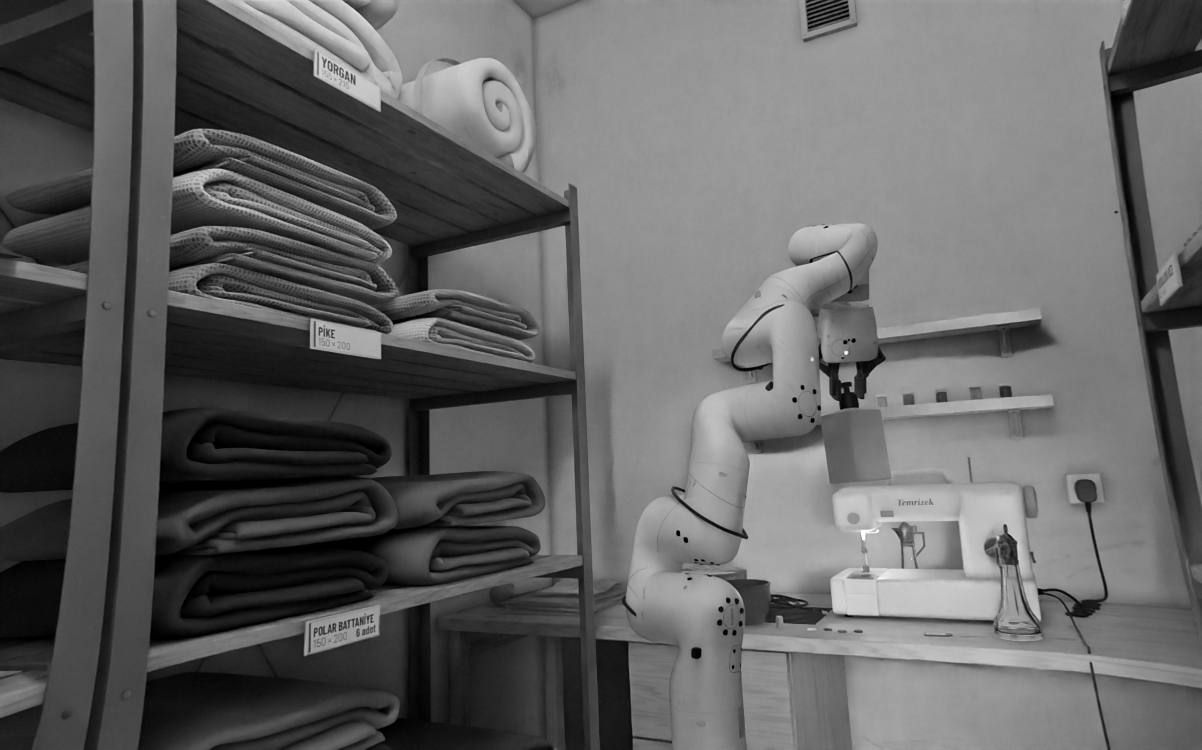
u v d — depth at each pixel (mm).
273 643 1492
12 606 980
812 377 1051
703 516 999
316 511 1068
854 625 1562
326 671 1594
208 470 914
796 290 1164
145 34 881
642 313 2332
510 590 2013
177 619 865
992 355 1866
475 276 2201
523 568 1435
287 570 1017
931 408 1829
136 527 806
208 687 1177
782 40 2220
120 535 793
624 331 2354
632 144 2419
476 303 1437
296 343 1137
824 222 2099
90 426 778
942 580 1566
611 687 2238
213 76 1129
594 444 2358
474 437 2113
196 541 904
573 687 2296
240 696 1115
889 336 1893
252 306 992
